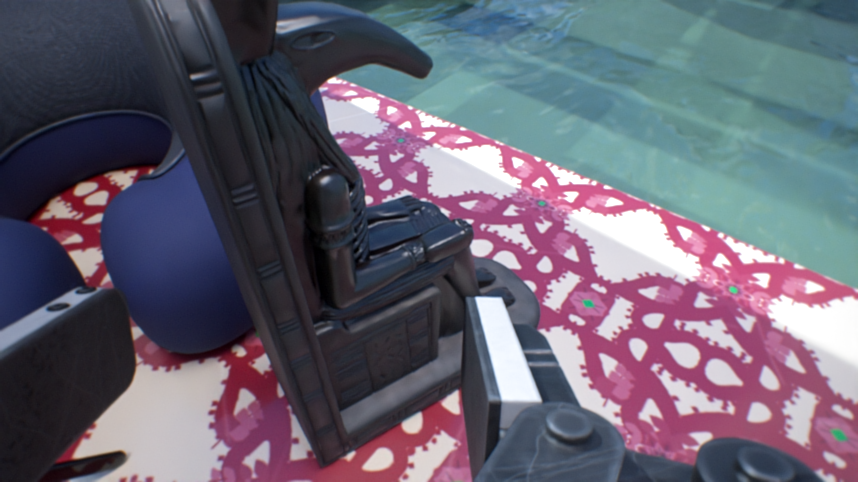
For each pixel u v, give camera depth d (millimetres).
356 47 132
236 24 108
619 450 52
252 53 114
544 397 70
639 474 55
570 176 381
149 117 340
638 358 262
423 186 369
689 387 250
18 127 308
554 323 279
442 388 235
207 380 249
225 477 215
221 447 224
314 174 138
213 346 248
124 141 357
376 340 198
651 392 247
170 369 254
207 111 96
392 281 186
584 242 327
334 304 168
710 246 326
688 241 329
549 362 79
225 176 107
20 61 302
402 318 198
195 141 104
